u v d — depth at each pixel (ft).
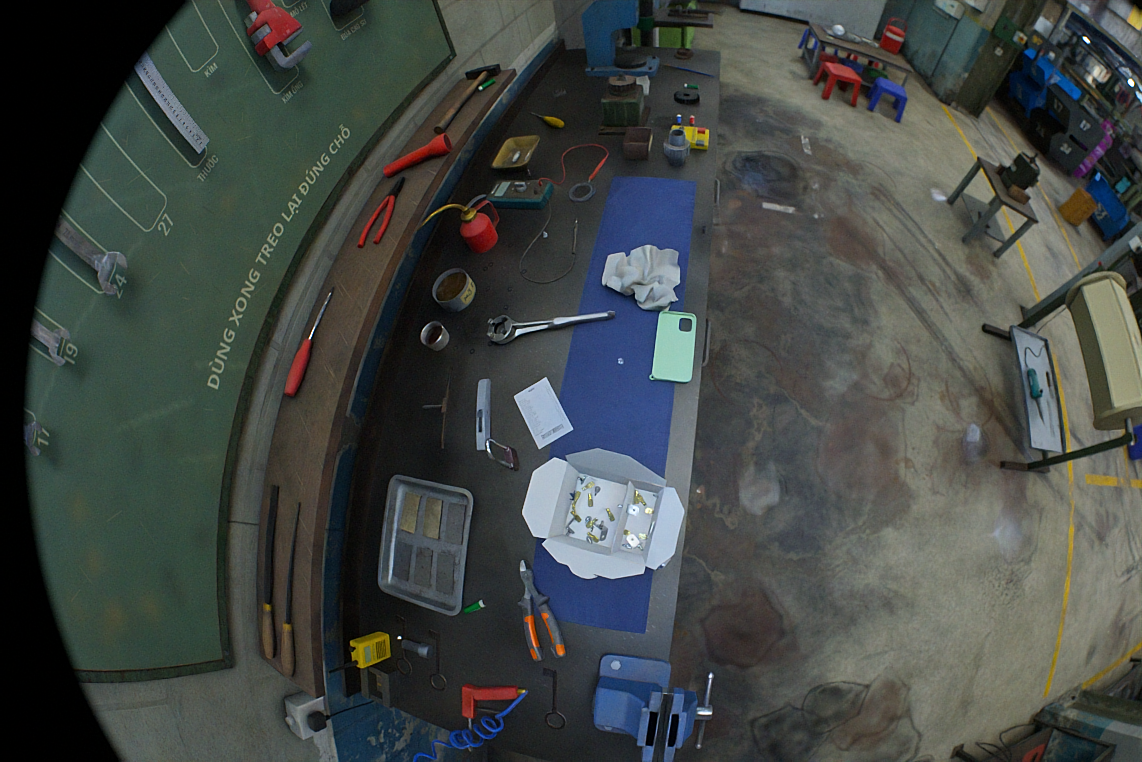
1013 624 4.455
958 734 3.988
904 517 5.031
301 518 1.328
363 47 1.082
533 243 2.778
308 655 1.156
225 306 0.964
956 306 5.951
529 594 2.124
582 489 2.291
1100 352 3.013
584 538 2.242
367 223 1.708
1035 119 7.671
